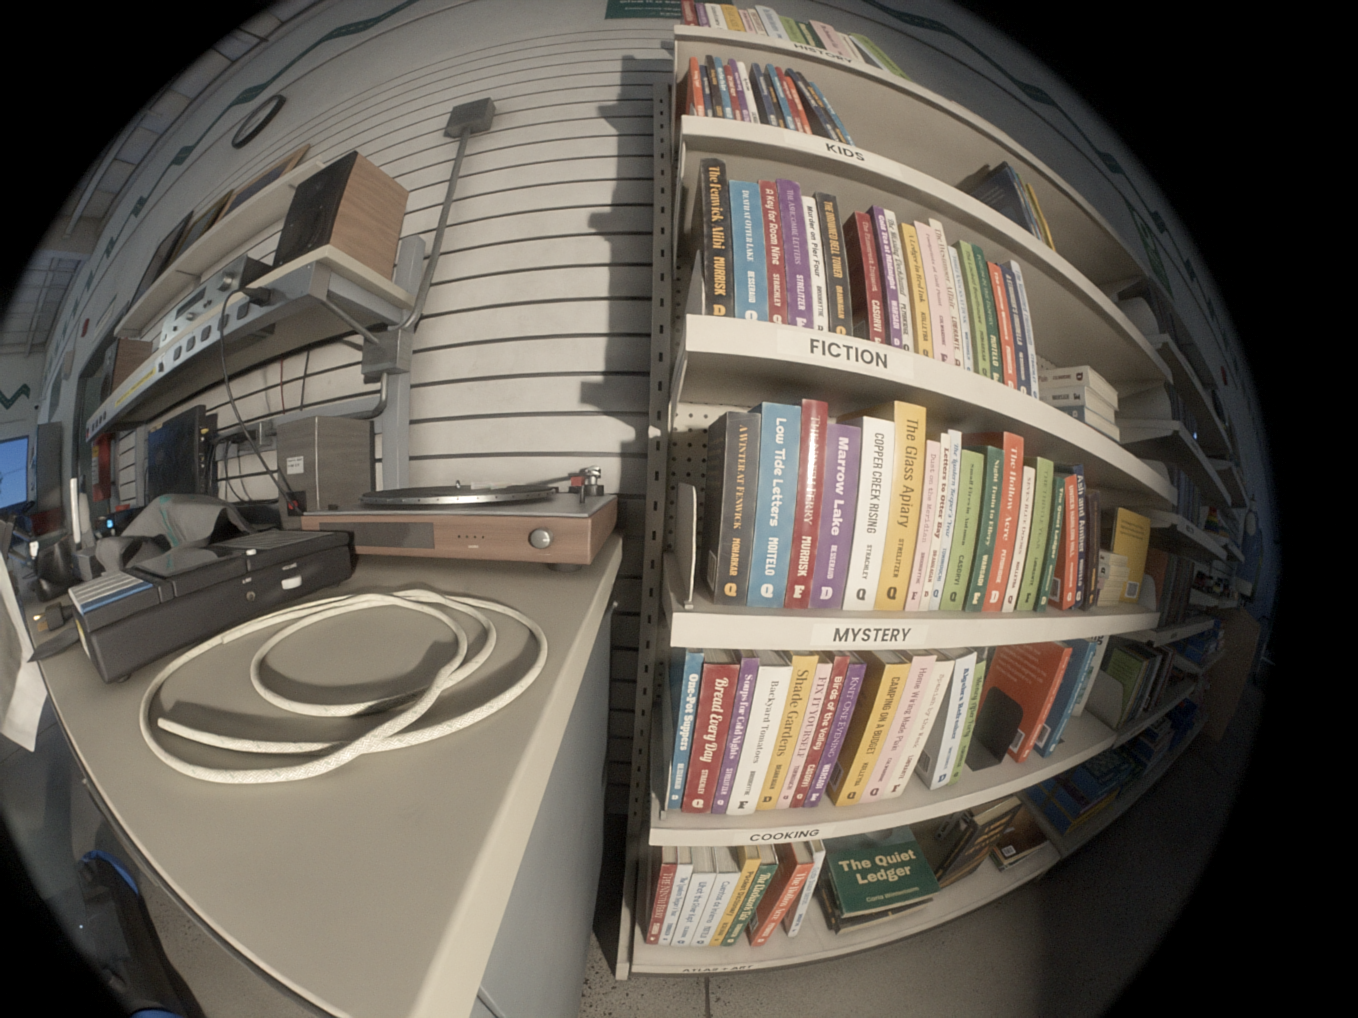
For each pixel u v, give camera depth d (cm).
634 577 77.3
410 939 5.9
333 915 5.8
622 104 49.4
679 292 58.4
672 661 60.9
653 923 50.5
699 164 31.4
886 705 41.8
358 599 26.9
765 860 45.4
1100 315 22.8
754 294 32.2
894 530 37.2
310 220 37.7
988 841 47.4
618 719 83.9
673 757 47.1
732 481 37.6
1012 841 51.7
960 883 50.0
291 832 7.9
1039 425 28.5
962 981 30.8
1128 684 38.7
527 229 60.5
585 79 46.7
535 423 70.4
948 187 21.9
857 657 43.4
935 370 29.3
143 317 60.3
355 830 8.8
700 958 49.2
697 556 64.5
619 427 69.4
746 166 30.3
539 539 36.5
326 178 34.6
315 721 13.5
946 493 35.4
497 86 47.5
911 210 28.7
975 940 39.9
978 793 41.2
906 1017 29.2
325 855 7.6
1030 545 35.8
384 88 44.5
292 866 6.7
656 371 59.8
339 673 17.6
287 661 17.8
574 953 37.6
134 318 56.0
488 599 30.9
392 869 7.9
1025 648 48.5
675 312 59.4
